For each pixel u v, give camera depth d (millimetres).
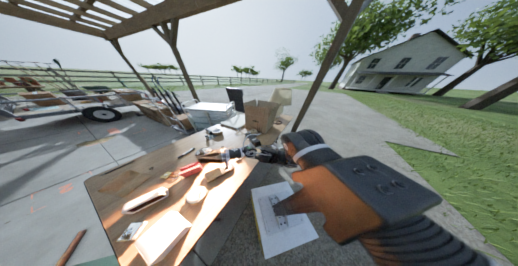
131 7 1724
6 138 1638
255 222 838
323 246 735
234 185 516
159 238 303
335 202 143
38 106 2022
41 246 674
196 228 365
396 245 99
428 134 2573
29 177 1085
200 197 433
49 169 1180
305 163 208
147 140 1768
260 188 722
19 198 912
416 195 114
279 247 474
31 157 1322
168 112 2131
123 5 1692
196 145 791
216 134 911
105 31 2447
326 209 161
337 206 140
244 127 1113
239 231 785
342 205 133
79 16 2082
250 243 731
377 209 100
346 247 736
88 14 1922
